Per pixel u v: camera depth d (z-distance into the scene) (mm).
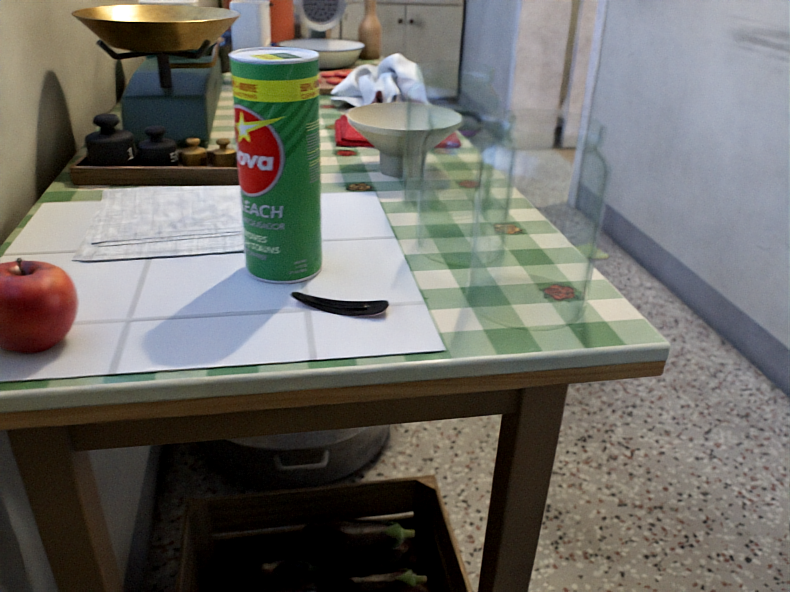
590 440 1596
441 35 4476
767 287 1836
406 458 1521
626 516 1385
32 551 695
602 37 2660
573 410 1697
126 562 1090
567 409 1700
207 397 446
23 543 673
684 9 2123
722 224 2011
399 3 4361
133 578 1130
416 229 677
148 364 450
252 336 486
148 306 518
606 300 557
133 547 1147
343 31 4351
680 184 2210
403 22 4392
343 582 1119
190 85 903
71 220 664
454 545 1080
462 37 4553
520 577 733
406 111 871
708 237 2081
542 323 520
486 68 4097
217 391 445
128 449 1161
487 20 4023
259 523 1192
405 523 1260
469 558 1279
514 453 642
